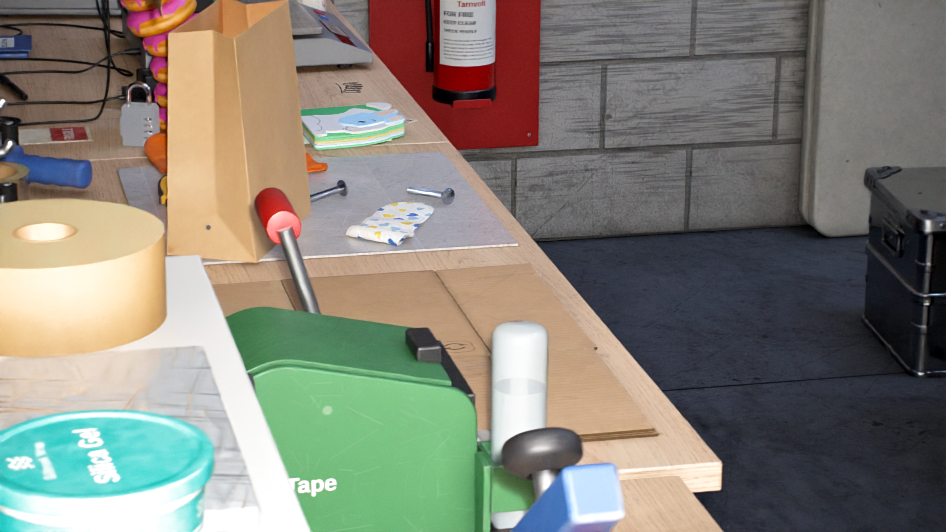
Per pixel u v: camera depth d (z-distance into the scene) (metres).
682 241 5.976
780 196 6.072
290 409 1.892
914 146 5.984
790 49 5.958
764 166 6.037
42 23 4.102
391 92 3.667
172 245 2.865
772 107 5.993
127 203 3.089
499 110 5.822
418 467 1.932
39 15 4.179
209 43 2.813
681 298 5.555
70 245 1.556
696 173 6.002
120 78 3.740
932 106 5.961
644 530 2.131
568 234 5.975
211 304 1.630
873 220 5.306
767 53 5.951
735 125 5.986
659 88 5.910
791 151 6.041
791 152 6.042
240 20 2.969
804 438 4.739
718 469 2.284
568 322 2.618
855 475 4.563
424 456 1.930
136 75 3.760
